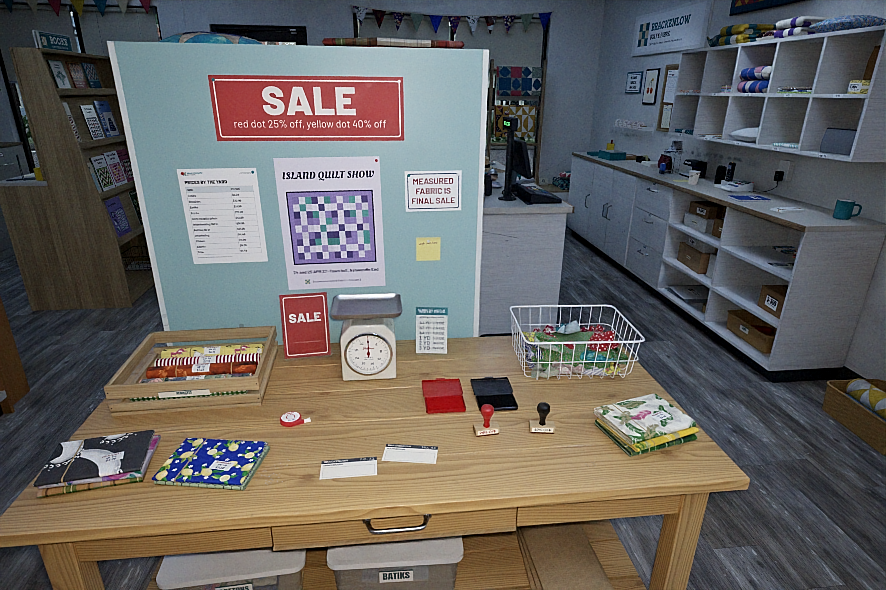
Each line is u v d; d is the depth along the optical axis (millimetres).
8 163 5073
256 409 1356
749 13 3678
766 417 2695
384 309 1460
